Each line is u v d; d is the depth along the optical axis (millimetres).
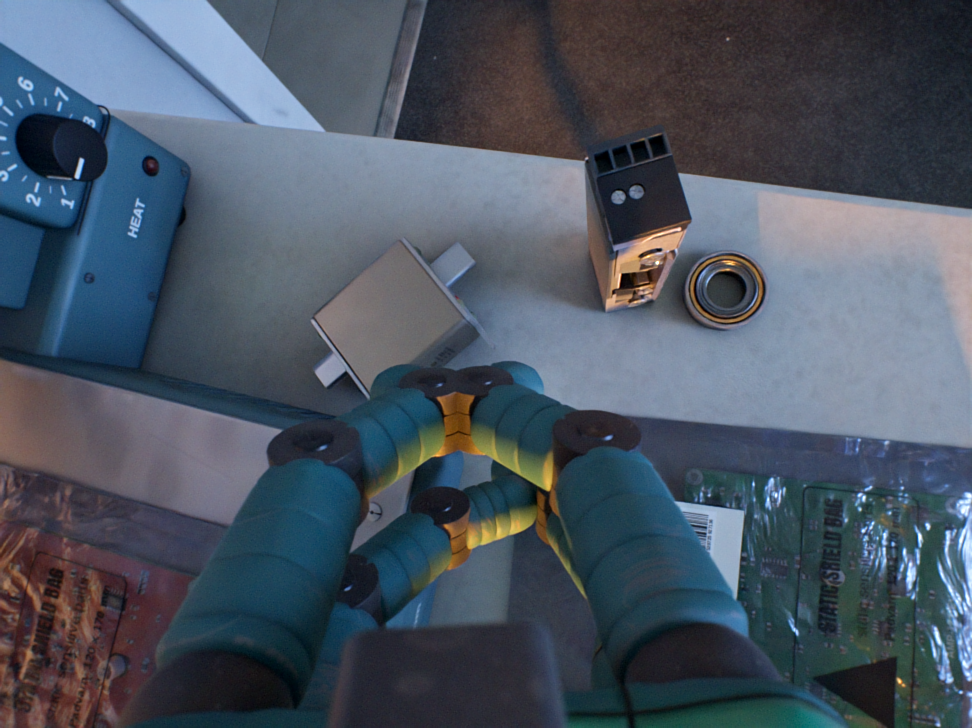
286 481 92
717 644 64
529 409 116
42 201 196
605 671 103
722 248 216
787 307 210
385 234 245
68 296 213
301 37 1137
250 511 87
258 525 82
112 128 217
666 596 70
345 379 242
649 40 990
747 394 209
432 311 206
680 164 957
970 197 863
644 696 55
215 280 260
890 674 179
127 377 200
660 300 219
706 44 969
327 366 226
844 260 207
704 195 220
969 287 198
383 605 123
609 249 146
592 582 80
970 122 874
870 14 919
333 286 248
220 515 180
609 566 78
